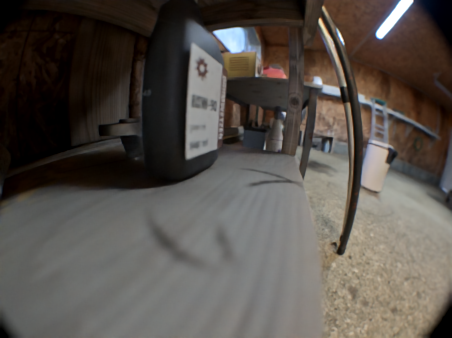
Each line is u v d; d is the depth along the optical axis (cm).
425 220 35.8
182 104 12.0
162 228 8.7
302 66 26.9
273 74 99.7
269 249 7.6
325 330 15.1
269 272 6.1
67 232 6.2
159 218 9.6
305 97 67.1
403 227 39.1
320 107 284.6
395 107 180.9
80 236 6.4
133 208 10.3
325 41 25.8
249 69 59.1
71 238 5.9
